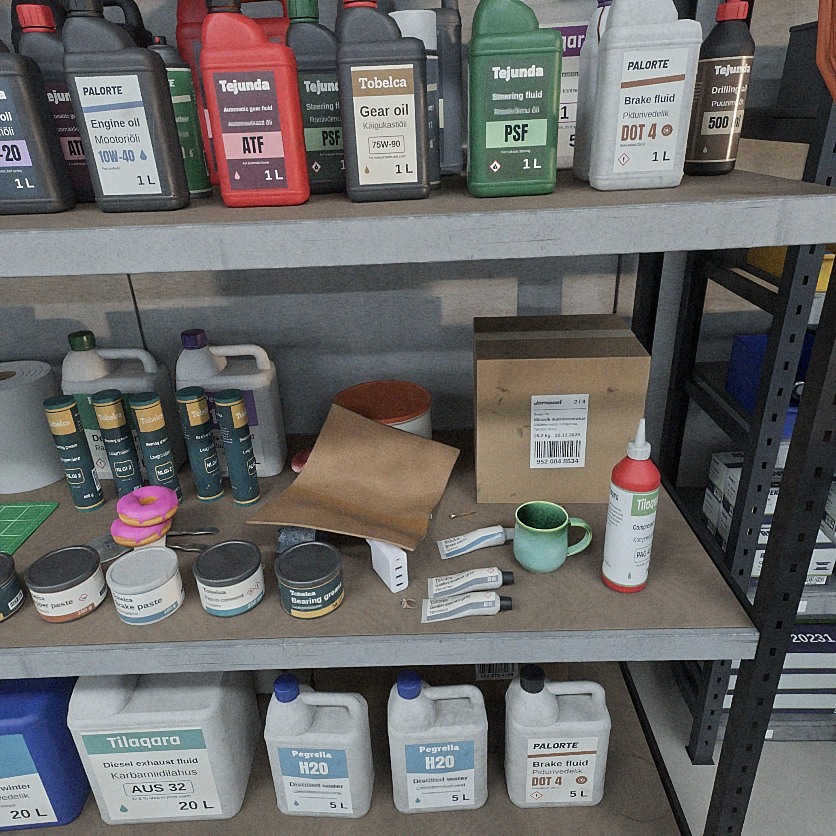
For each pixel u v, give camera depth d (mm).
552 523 1097
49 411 1202
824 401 772
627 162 778
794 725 1513
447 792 1308
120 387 1305
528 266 1503
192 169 906
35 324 1575
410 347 1591
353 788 1289
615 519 969
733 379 1391
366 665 966
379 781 1403
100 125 761
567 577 1055
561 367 1131
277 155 777
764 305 1184
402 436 1247
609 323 1288
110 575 995
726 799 1079
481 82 737
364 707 1298
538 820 1314
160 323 1571
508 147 766
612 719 1517
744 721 1002
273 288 1531
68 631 996
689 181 847
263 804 1370
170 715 1220
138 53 732
